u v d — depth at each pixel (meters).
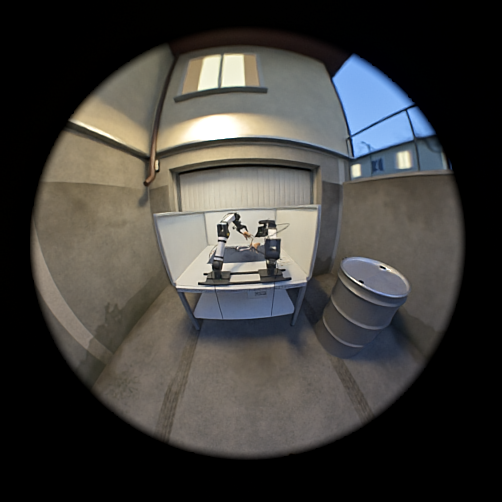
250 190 1.713
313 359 0.627
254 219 1.765
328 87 0.695
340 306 0.628
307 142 1.169
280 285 0.792
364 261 0.765
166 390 0.329
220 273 0.864
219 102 0.912
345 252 1.621
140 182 1.136
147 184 1.073
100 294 0.528
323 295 1.442
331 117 0.982
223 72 0.634
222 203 1.751
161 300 1.407
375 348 0.446
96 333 0.326
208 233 1.797
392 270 0.511
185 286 0.789
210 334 0.987
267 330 1.040
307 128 1.097
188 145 1.148
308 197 1.782
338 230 1.728
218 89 0.765
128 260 1.002
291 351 0.760
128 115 0.447
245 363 0.689
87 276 0.425
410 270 0.488
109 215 0.716
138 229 1.206
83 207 0.388
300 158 1.346
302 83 0.735
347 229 1.550
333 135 1.109
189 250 1.178
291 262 1.134
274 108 0.986
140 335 0.752
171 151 1.173
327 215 1.634
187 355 0.706
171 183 1.422
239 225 1.126
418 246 0.408
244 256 1.352
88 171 0.346
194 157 1.271
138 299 1.051
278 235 1.707
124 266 0.926
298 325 1.045
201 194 1.682
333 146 1.179
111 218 0.748
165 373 0.470
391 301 0.308
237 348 0.842
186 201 1.695
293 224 1.138
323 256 1.866
